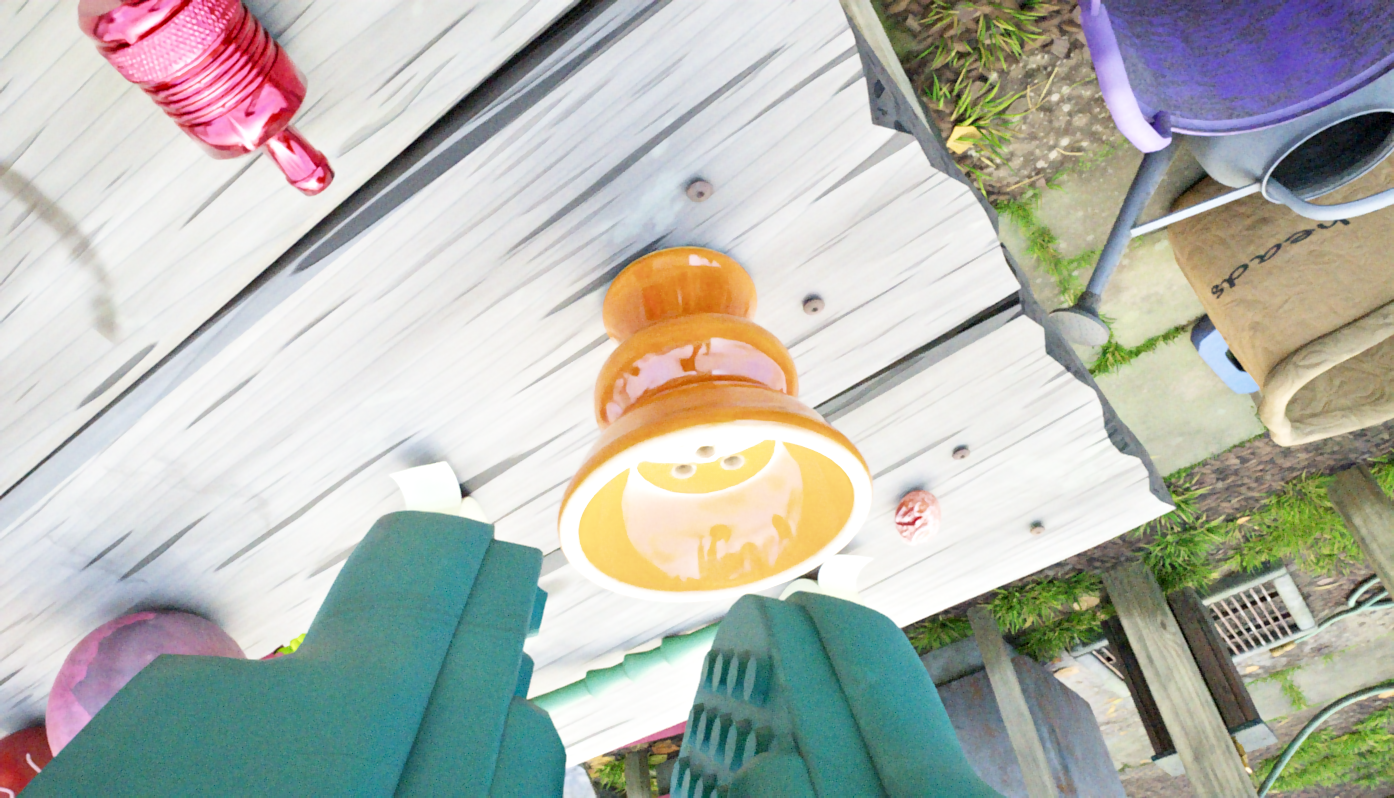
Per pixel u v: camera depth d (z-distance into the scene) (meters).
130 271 0.263
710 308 0.276
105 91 0.222
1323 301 1.212
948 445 0.379
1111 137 1.328
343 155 0.246
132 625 0.364
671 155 0.259
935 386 0.351
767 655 0.055
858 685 0.052
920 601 0.475
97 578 0.369
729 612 0.068
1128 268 1.532
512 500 0.367
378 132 0.242
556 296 0.290
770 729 0.051
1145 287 1.571
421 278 0.279
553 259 0.279
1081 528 0.443
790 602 0.063
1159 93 0.966
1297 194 1.168
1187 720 2.087
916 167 0.276
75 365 0.286
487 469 0.350
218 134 0.204
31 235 0.248
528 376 0.314
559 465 0.355
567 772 2.036
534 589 0.054
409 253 0.273
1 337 0.273
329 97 0.233
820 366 0.332
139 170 0.239
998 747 2.307
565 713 0.519
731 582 0.278
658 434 0.221
